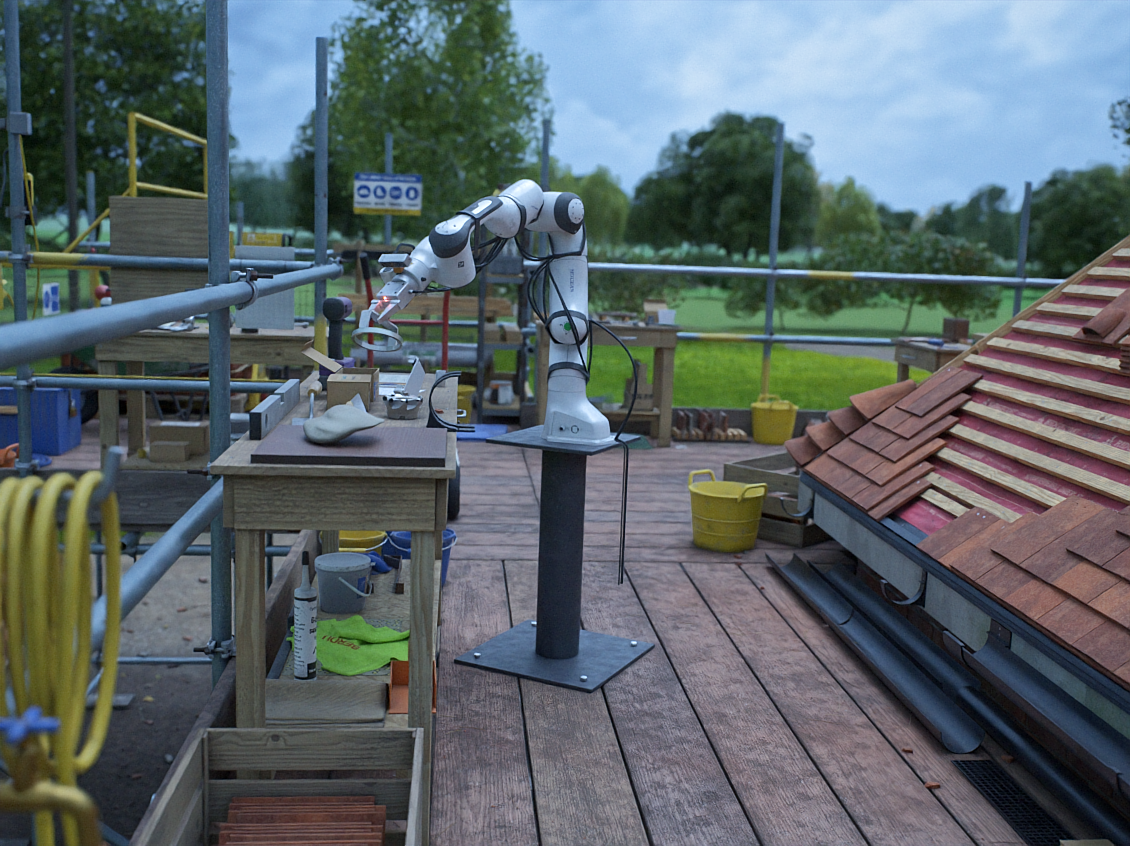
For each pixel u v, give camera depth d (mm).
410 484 2247
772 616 4028
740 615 4032
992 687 3543
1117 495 3028
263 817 2170
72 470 4912
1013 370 4087
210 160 2748
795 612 4089
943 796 2732
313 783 2255
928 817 2627
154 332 4975
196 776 2154
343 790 2262
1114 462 3189
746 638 3797
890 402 4569
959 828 2582
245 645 2277
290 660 2826
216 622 2913
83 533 1367
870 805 2673
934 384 4416
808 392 31618
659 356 7613
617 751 2910
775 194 7720
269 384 4942
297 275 3618
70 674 1252
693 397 29845
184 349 5012
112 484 1293
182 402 8001
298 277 3616
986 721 3078
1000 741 2997
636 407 7358
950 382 4335
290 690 2582
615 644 3654
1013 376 4107
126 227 4835
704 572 4553
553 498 3442
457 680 3340
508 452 6995
